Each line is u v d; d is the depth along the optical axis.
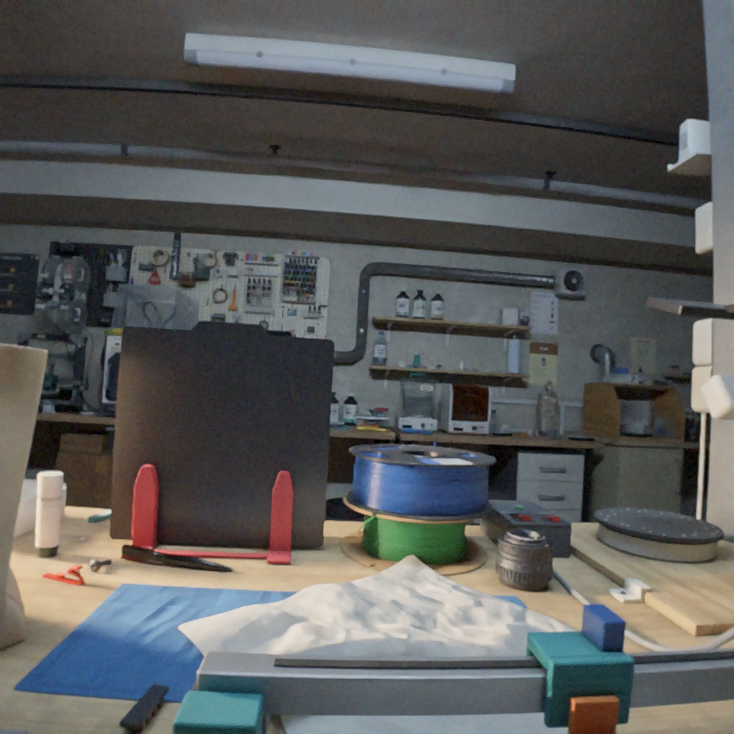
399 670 0.226
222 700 0.206
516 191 2.860
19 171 2.648
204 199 2.724
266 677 0.215
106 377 2.522
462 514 0.574
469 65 1.823
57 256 2.944
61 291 2.842
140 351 0.600
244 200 2.740
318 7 1.604
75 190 2.668
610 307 3.384
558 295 3.318
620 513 0.710
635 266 3.404
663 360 3.400
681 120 2.099
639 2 1.467
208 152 2.573
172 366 0.605
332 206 2.776
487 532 0.725
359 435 2.636
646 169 2.594
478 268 3.323
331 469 3.197
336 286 3.246
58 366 3.091
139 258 3.157
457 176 2.676
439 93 2.066
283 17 1.657
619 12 1.520
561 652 0.229
